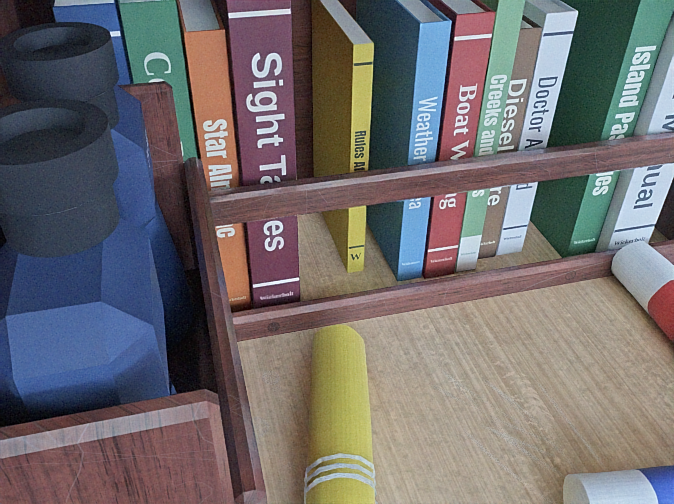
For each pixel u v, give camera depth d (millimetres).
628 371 523
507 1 464
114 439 165
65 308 175
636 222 608
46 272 186
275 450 461
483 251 630
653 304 548
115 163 193
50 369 172
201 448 176
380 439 469
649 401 499
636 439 472
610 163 525
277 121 456
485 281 571
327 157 625
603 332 557
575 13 500
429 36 466
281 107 450
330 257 634
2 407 187
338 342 482
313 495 393
